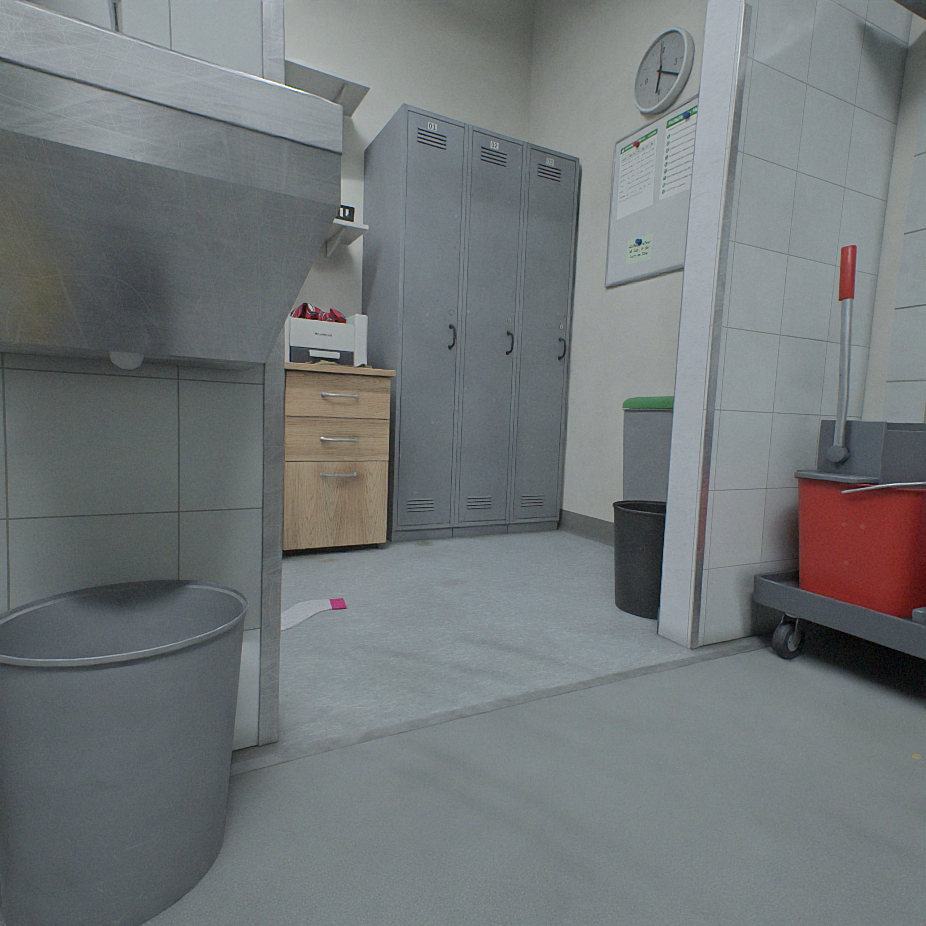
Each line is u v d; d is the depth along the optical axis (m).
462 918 0.667
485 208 2.580
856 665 1.423
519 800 0.867
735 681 1.298
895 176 1.657
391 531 2.525
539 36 3.130
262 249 0.618
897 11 1.601
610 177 2.648
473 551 2.409
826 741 1.074
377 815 0.824
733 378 1.451
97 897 0.626
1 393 0.781
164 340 0.670
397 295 2.442
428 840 0.781
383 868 0.732
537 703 1.155
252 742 0.975
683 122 2.279
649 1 2.454
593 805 0.864
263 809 0.830
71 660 0.579
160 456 0.872
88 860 0.617
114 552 0.856
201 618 0.836
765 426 1.525
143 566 0.875
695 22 2.250
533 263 2.723
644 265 2.451
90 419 0.828
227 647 0.693
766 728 1.106
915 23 1.628
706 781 0.935
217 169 0.551
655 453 1.993
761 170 1.424
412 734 1.028
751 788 0.925
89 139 0.505
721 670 1.351
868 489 1.278
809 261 1.543
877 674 1.378
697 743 1.042
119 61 0.509
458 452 2.628
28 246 0.551
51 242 0.554
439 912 0.674
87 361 0.820
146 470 0.865
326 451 2.223
